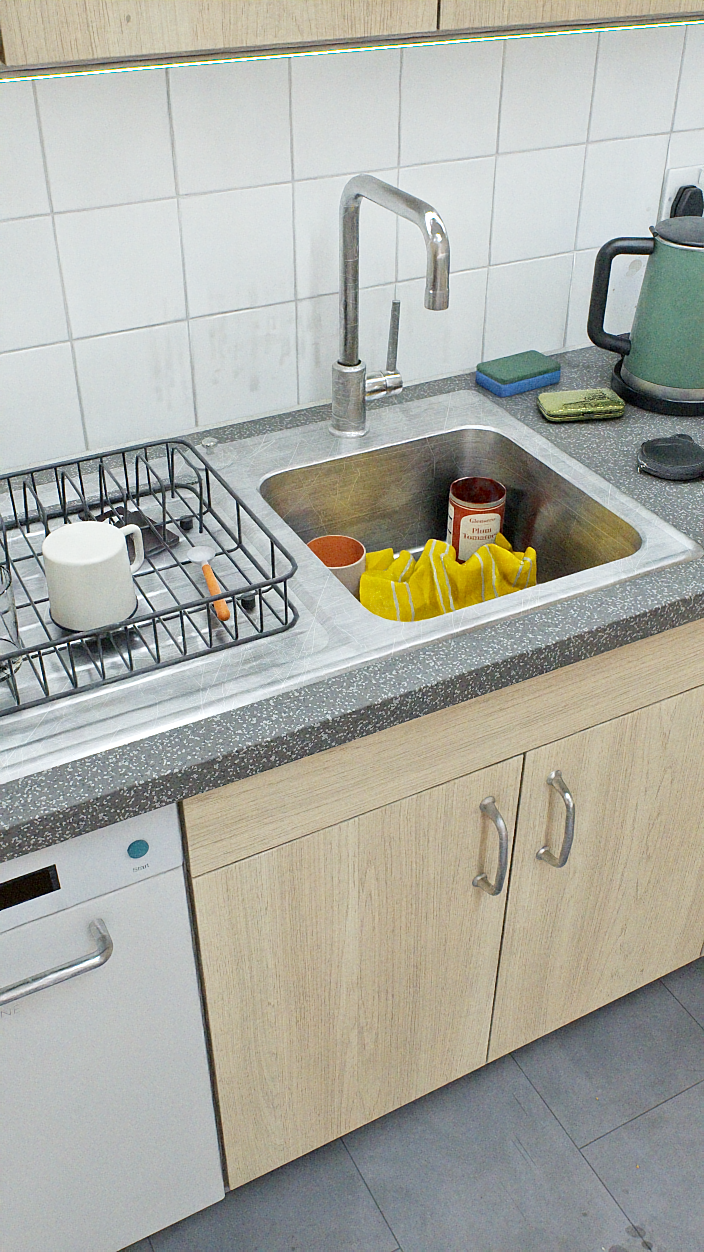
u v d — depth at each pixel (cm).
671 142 163.1
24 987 101.6
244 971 123.3
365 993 137.0
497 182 152.9
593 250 166.8
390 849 124.1
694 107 161.8
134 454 145.0
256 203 138.4
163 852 106.7
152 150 129.2
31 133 122.1
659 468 139.5
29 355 135.0
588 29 115.3
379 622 114.8
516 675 112.5
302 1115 145.2
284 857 116.3
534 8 107.0
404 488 151.9
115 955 111.8
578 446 147.4
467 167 149.6
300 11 96.9
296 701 105.0
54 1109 120.1
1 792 95.0
